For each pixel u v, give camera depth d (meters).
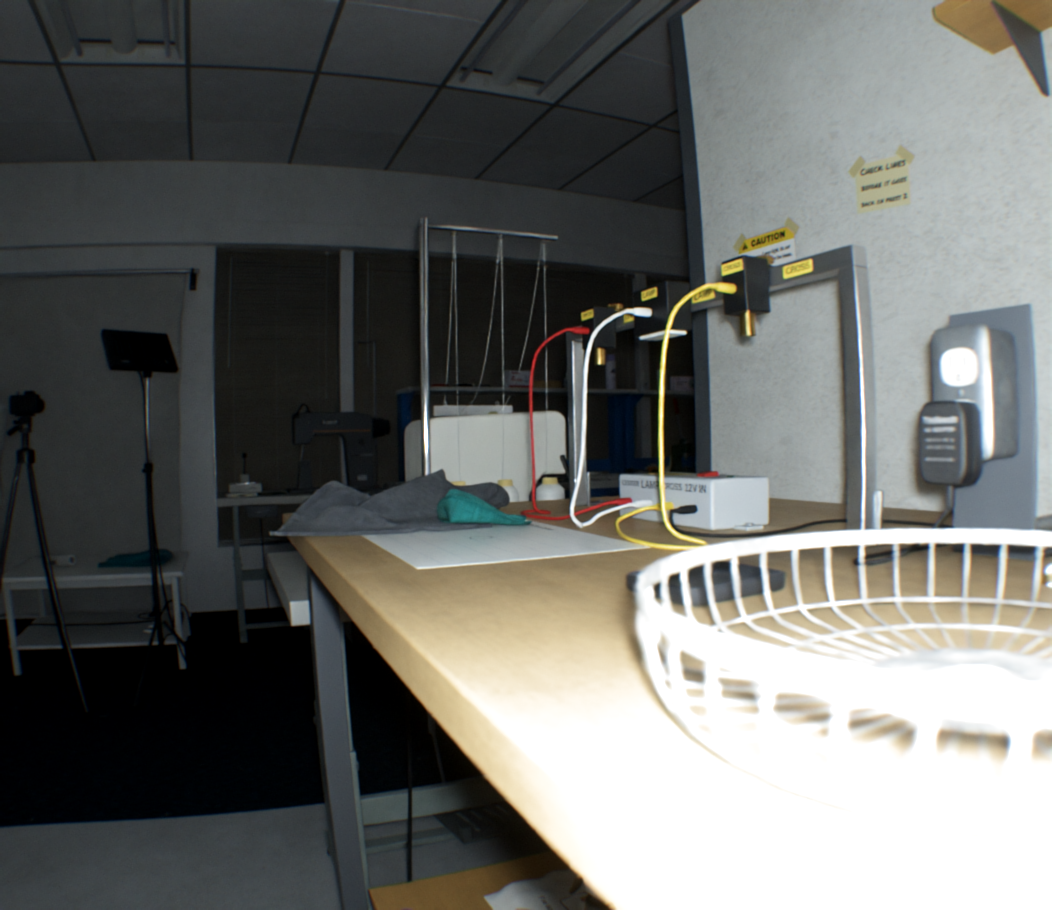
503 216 4.553
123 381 3.556
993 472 0.492
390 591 0.469
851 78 0.903
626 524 0.826
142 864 1.402
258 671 3.004
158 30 2.485
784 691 0.250
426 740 2.300
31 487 2.341
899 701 0.134
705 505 0.749
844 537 0.362
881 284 0.908
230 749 2.146
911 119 0.818
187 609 3.540
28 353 3.322
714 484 0.739
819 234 1.009
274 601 4.021
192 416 3.818
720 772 0.192
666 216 5.069
